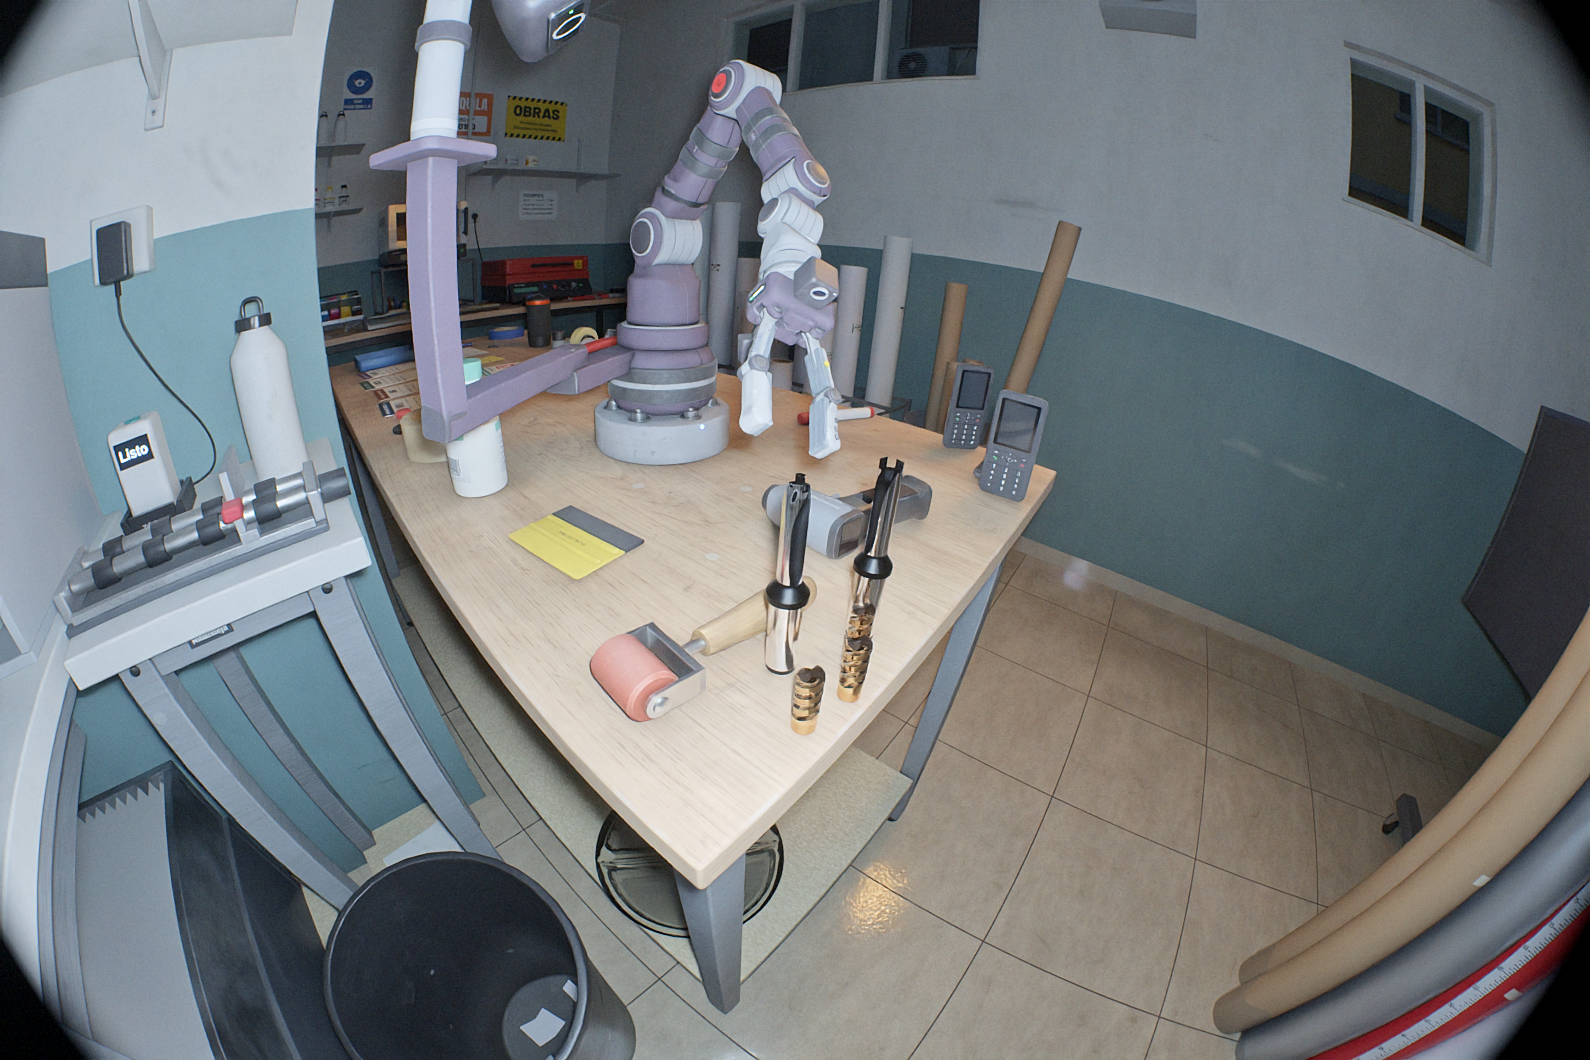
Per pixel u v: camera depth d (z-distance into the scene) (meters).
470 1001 0.454
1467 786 0.250
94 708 0.250
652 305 0.531
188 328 0.332
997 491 0.570
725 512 0.485
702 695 0.281
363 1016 0.240
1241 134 1.088
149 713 0.197
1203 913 0.699
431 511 0.433
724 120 0.414
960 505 0.541
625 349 0.549
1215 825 0.911
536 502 0.470
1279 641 1.501
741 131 0.433
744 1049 0.554
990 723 1.313
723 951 0.385
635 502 0.488
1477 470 0.787
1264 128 1.020
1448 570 0.927
